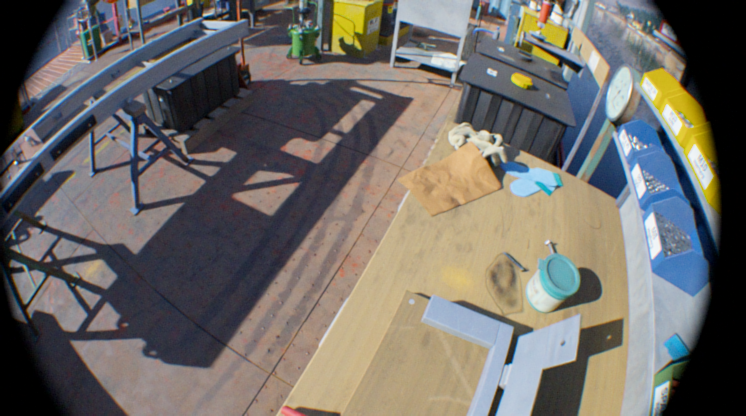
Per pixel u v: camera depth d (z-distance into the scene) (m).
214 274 1.558
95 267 1.456
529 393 0.392
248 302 1.481
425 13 2.709
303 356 1.337
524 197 0.837
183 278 1.517
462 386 0.488
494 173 0.890
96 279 1.408
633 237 0.709
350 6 2.988
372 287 0.631
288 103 2.644
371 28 3.261
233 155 2.163
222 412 1.111
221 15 4.030
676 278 0.361
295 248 1.711
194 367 1.224
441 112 2.739
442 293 0.631
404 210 0.768
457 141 0.926
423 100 2.849
